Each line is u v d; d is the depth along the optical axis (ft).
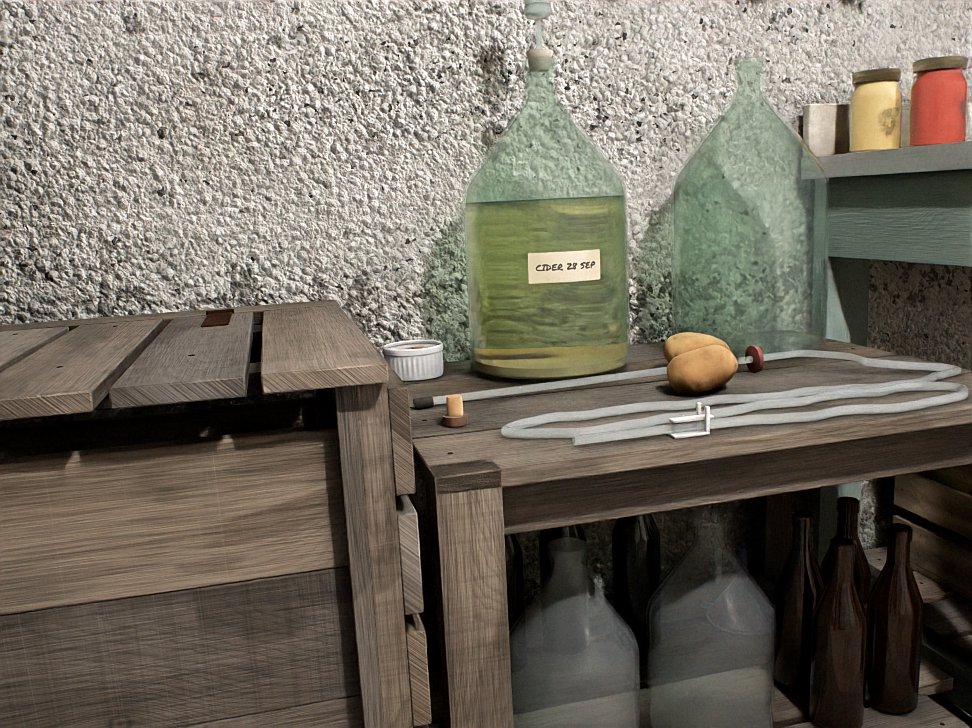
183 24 3.899
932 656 4.182
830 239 4.667
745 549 4.459
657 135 4.585
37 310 3.940
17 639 2.303
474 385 3.808
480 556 2.618
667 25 4.488
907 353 5.229
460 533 2.588
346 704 2.589
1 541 2.249
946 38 4.950
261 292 4.208
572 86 4.427
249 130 4.065
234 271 4.157
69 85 3.823
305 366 2.308
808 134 4.672
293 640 2.509
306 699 2.552
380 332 4.355
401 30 4.150
